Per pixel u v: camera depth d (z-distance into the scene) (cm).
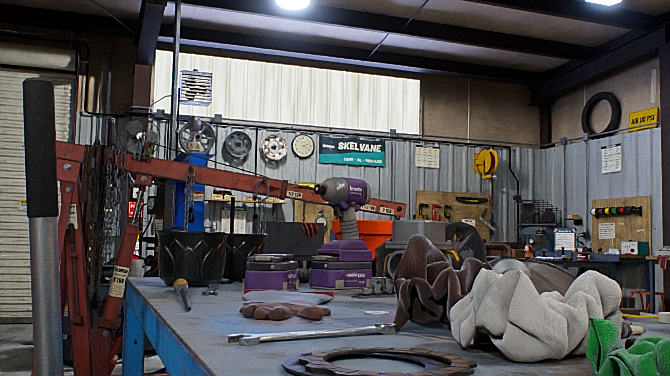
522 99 1004.0
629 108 852.3
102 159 350.1
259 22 801.3
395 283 81.1
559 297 63.7
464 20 804.6
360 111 905.2
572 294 61.3
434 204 913.0
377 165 892.6
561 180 945.9
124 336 159.0
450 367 49.3
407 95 933.7
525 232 914.0
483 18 797.1
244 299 109.6
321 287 138.4
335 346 63.4
